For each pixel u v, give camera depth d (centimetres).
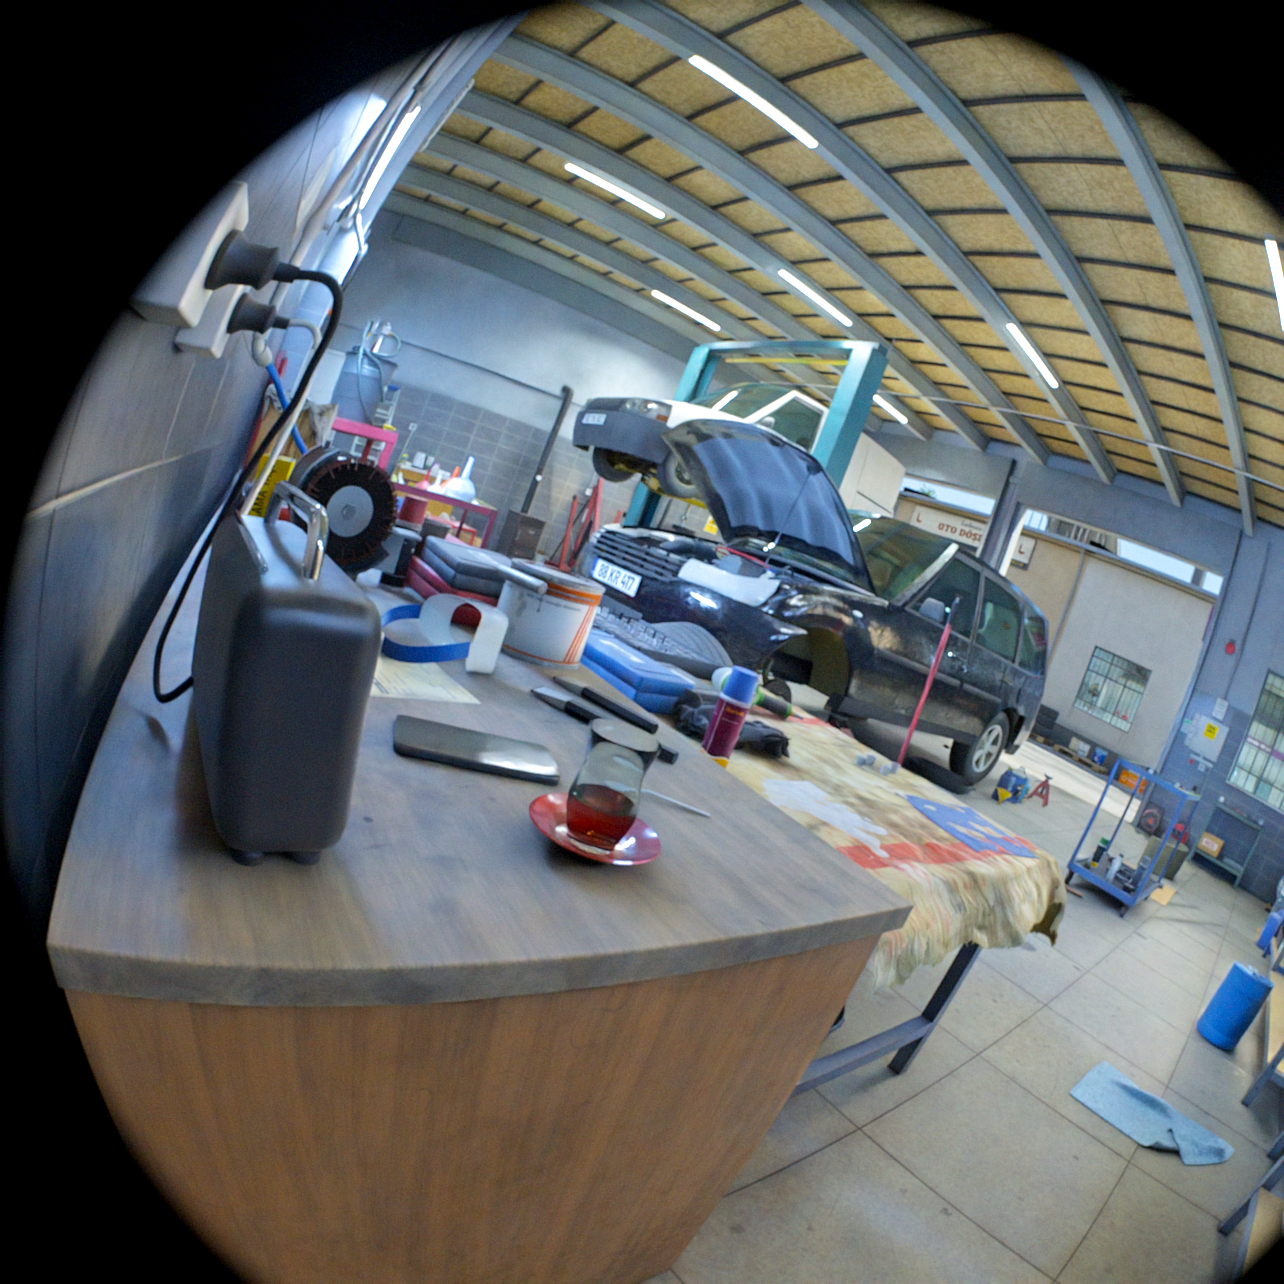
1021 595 540.3
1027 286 466.0
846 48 234.1
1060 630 1486.9
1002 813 509.2
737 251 565.8
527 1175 44.1
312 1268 32.3
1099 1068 174.5
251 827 27.1
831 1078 120.2
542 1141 43.3
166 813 28.1
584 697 88.1
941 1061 161.1
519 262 713.3
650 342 893.1
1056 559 1503.5
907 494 1787.6
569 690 88.9
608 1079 44.9
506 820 48.0
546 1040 39.0
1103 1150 132.6
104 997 18.2
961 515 1706.0
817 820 104.5
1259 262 244.8
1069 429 687.7
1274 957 309.8
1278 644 627.5
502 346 767.7
